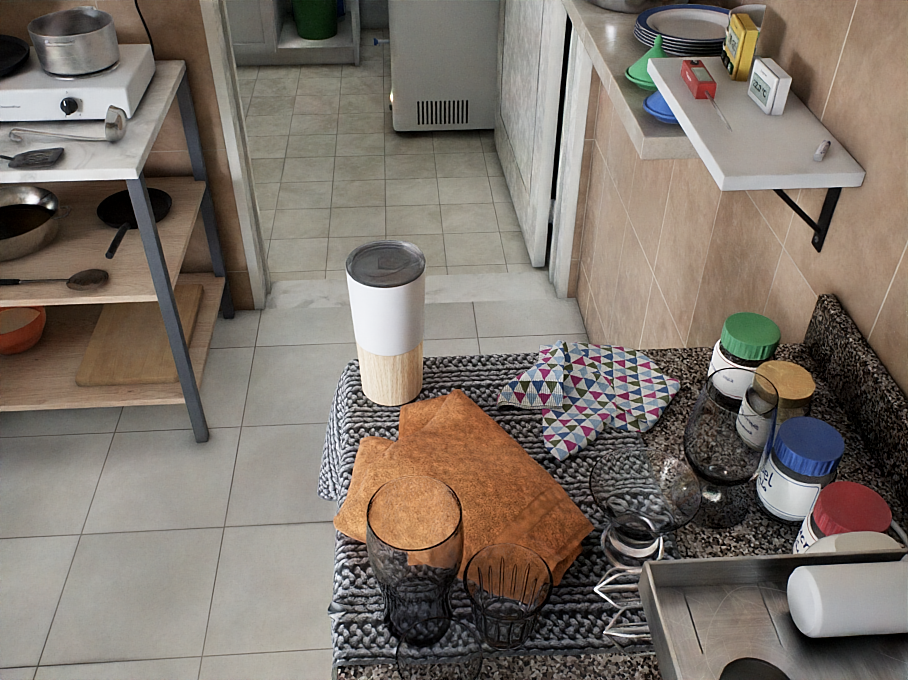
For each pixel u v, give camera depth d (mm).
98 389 2139
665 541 880
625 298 2104
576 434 979
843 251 1057
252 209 2506
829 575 506
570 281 2665
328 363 2458
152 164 2317
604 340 2344
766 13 1247
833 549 652
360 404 1034
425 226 3030
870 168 989
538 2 2467
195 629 1799
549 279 2765
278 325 2592
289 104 3813
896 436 921
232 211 2426
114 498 2071
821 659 513
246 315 2630
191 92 2197
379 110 3768
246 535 1988
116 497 2073
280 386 2382
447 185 3257
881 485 941
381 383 1004
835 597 497
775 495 879
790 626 530
